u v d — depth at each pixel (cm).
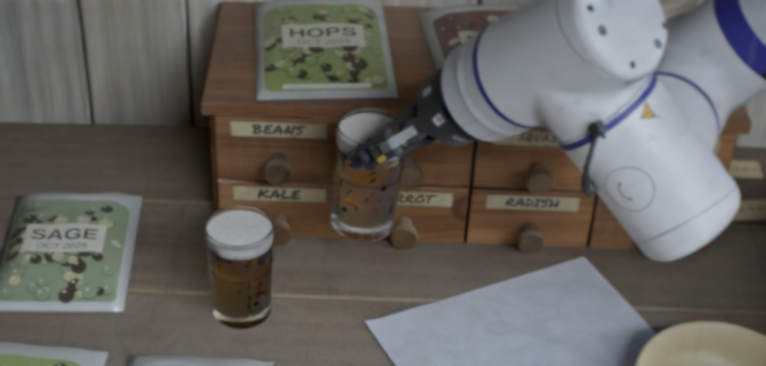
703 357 142.5
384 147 123.1
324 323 150.5
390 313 151.8
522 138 149.9
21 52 173.6
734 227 164.3
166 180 170.1
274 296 154.2
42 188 168.7
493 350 147.3
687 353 142.2
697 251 160.1
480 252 160.0
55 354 142.5
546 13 104.7
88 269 153.8
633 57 103.0
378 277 156.4
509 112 112.4
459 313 151.9
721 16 113.5
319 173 154.5
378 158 124.6
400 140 122.8
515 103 111.0
